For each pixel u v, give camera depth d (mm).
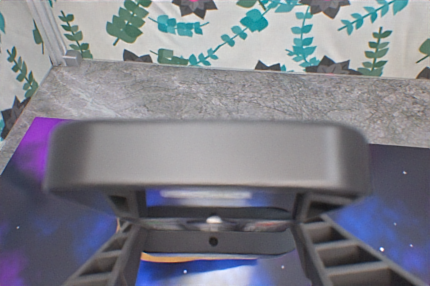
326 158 59
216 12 493
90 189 61
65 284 113
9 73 473
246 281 356
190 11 496
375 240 380
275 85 536
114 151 60
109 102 520
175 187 59
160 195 67
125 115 503
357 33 491
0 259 375
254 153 60
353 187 59
